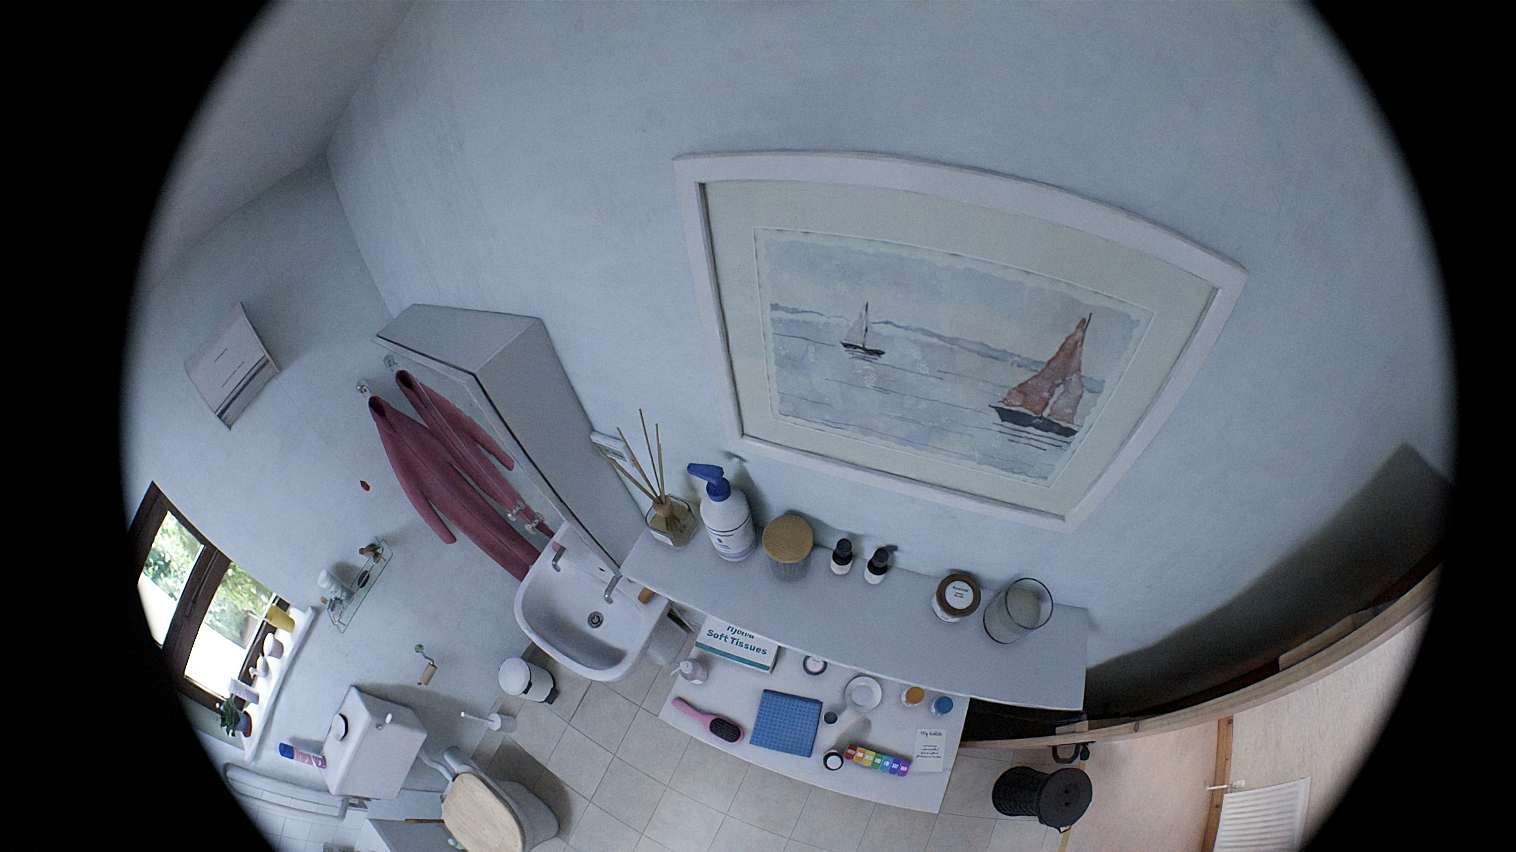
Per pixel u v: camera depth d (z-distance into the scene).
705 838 1.055
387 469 0.886
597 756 1.299
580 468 0.648
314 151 0.330
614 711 1.478
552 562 1.126
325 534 0.641
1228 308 0.155
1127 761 1.008
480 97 0.257
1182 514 0.304
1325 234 0.077
